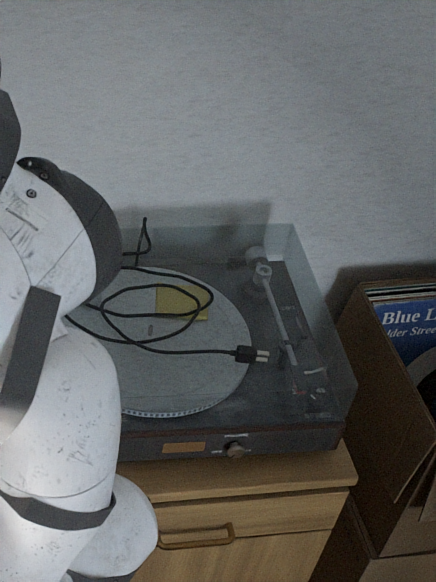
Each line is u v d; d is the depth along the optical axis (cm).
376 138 155.9
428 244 174.2
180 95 146.3
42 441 74.7
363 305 168.5
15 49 137.9
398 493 159.3
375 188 163.5
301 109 150.3
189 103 147.5
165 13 136.2
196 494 142.9
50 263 74.1
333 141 155.4
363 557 175.5
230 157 155.7
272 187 161.0
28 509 79.6
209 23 138.0
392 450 160.5
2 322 72.8
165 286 146.9
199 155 154.7
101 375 74.3
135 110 147.4
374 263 176.3
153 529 97.6
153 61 141.6
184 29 138.3
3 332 73.1
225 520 147.6
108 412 75.4
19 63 139.6
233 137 152.9
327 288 179.7
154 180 157.4
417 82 148.8
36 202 74.9
